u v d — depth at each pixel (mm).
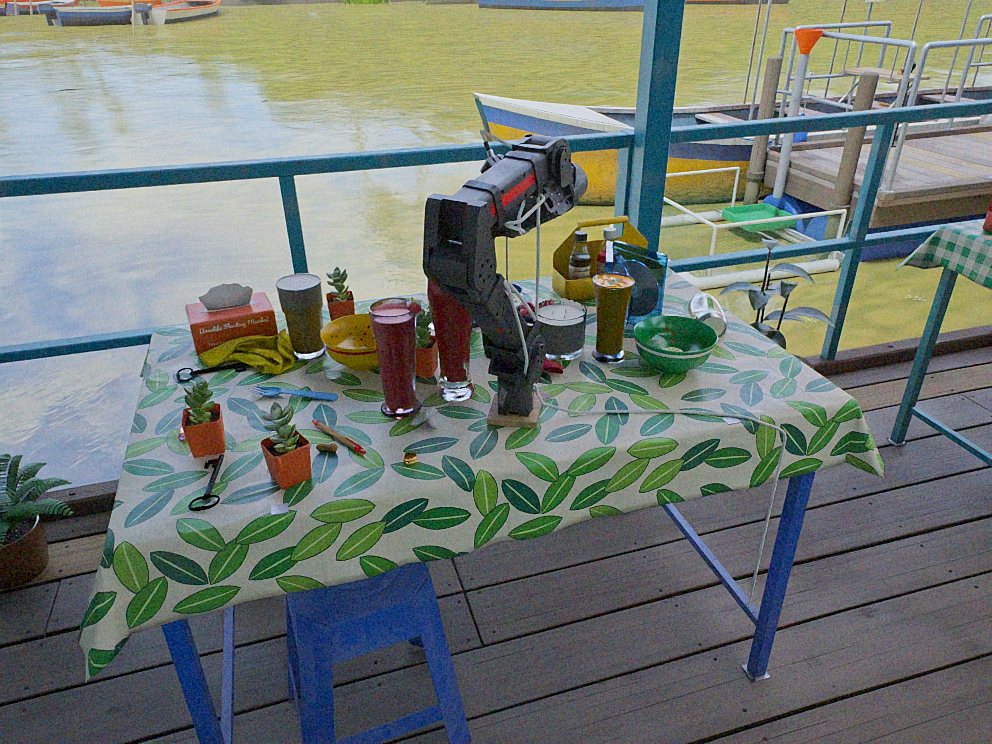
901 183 5193
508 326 1101
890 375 2839
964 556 1991
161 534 1002
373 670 1684
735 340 1491
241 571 1051
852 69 5049
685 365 1324
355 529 1074
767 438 1251
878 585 1900
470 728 1555
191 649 1127
